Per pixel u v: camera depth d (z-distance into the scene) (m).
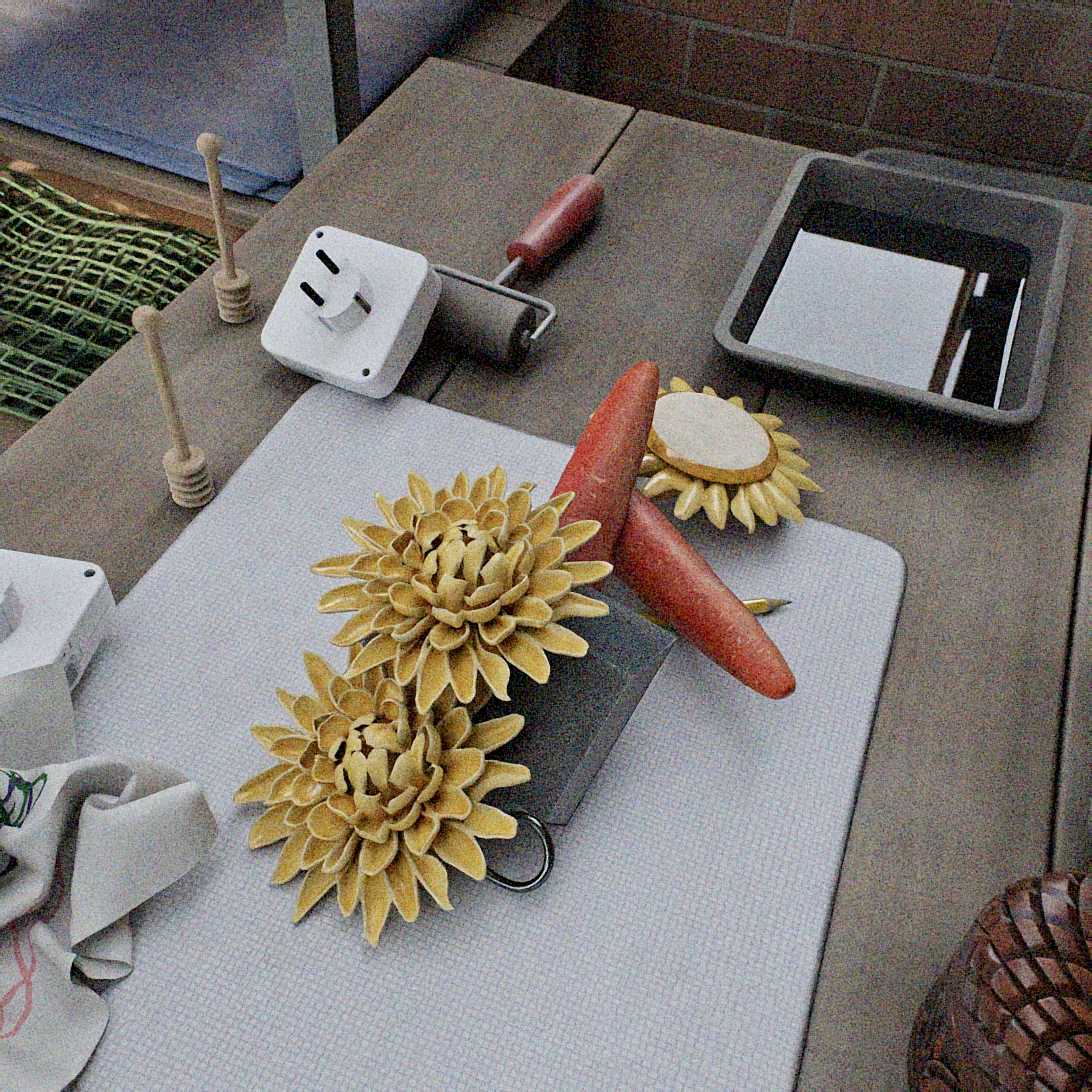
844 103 1.484
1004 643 0.554
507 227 0.774
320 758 0.444
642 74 1.552
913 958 0.445
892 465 0.635
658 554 0.520
